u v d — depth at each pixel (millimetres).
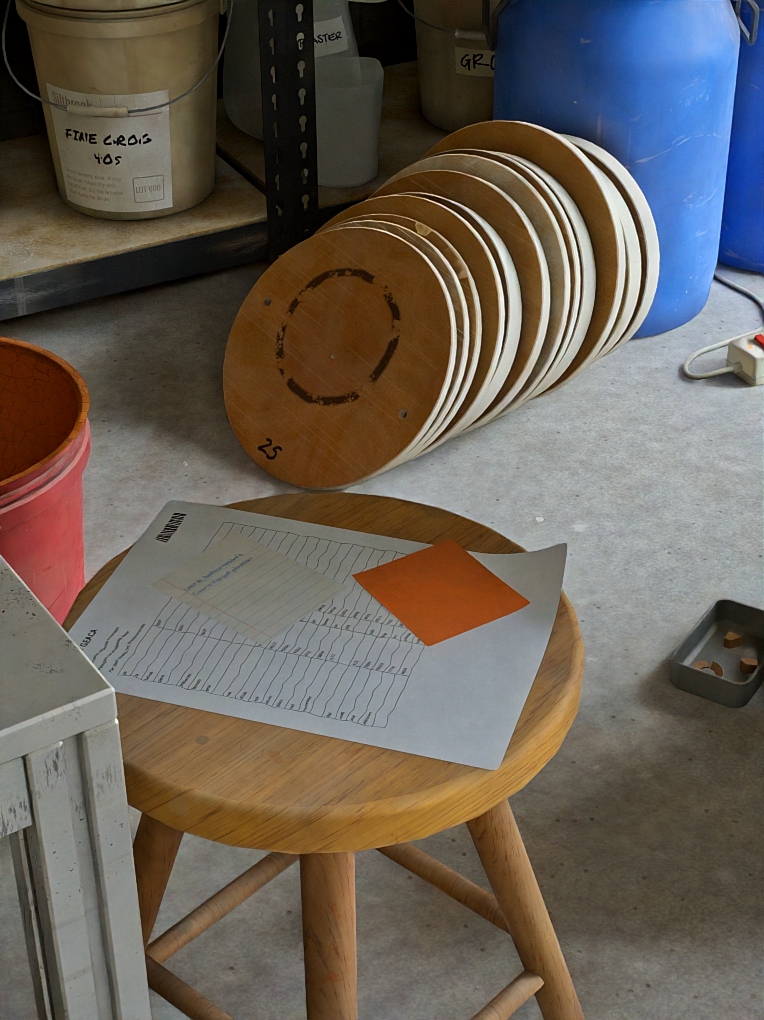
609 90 2274
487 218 2198
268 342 2236
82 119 2431
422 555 1252
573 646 1169
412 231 2175
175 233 2483
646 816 1717
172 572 1237
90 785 741
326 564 1245
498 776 1079
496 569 1237
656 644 1932
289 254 2245
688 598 1999
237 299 2593
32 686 724
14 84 2781
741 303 2572
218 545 1263
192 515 1295
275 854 1455
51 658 739
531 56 2305
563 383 2267
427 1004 1531
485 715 1113
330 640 1175
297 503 1308
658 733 1814
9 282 2385
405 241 2162
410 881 1649
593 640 1939
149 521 2131
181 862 1671
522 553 1242
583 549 2078
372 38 3035
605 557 2064
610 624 1962
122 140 2439
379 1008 1528
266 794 1057
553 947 1343
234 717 1114
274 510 1301
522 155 2253
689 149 2341
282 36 2392
